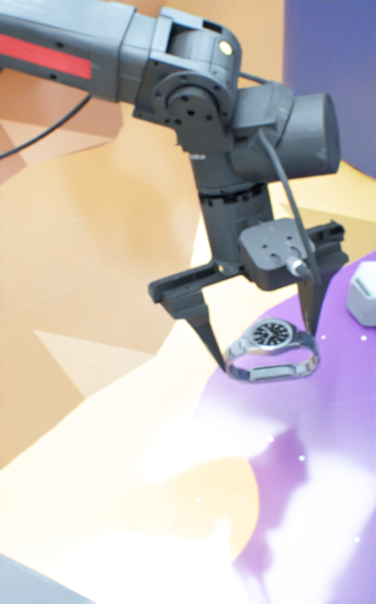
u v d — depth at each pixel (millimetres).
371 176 1248
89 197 1238
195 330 937
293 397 1076
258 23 1425
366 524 994
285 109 860
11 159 1274
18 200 1235
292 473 1025
